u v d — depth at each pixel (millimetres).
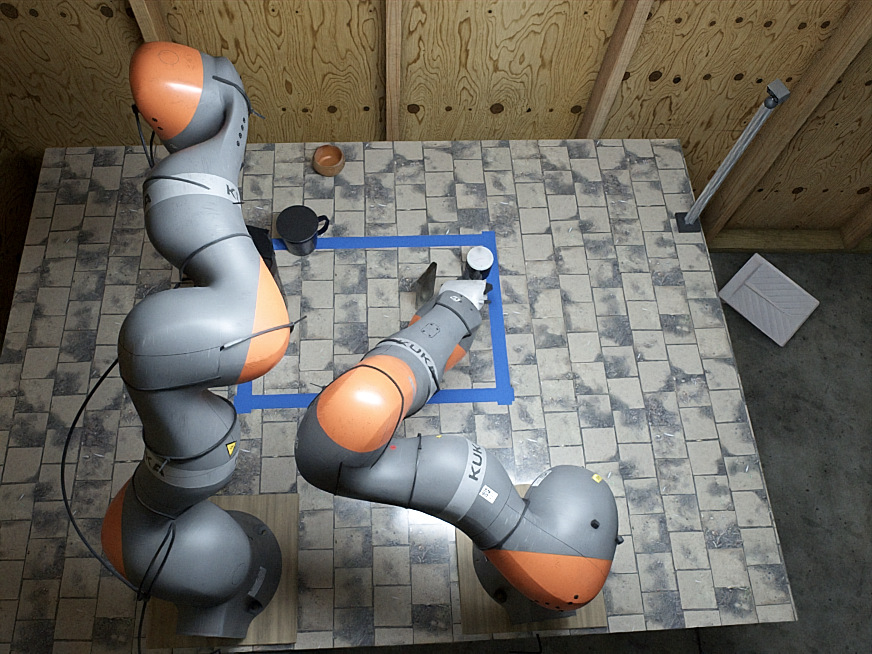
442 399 1678
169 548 1053
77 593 1467
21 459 1578
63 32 1835
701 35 1895
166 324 875
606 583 1518
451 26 1855
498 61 1971
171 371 891
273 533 1525
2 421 1612
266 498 1555
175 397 920
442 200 1913
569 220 1903
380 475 1093
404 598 1490
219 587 1115
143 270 1790
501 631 1460
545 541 1102
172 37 1863
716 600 1511
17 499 1541
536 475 1611
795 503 2390
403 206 1900
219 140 1011
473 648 2165
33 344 1694
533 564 1099
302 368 1696
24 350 1687
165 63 1000
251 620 1445
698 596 1513
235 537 1142
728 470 1632
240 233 975
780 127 2158
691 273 1849
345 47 1912
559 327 1769
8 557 1490
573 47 1929
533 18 1835
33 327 1713
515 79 2035
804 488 2413
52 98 2055
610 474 1618
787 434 2492
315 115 2155
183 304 895
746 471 1633
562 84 2057
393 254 1837
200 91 1026
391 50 1811
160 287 1771
